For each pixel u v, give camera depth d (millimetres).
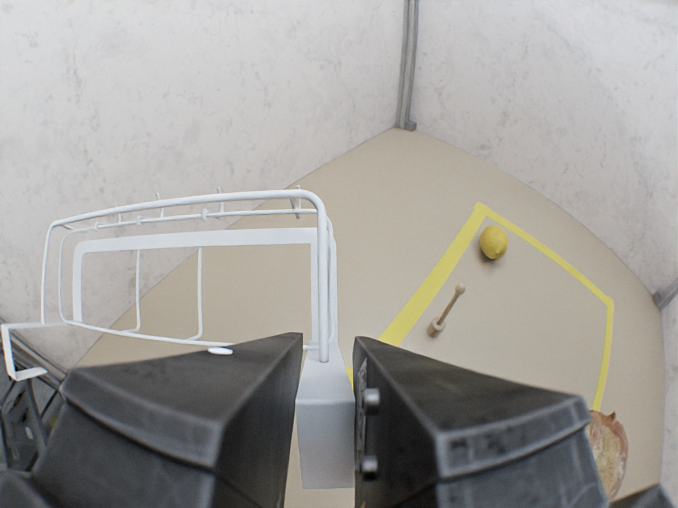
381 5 410
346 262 443
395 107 711
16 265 160
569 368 303
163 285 416
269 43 326
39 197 171
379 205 528
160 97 259
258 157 463
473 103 574
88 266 286
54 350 252
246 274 430
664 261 289
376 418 51
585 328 342
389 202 534
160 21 176
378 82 588
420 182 580
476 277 422
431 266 437
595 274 417
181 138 325
